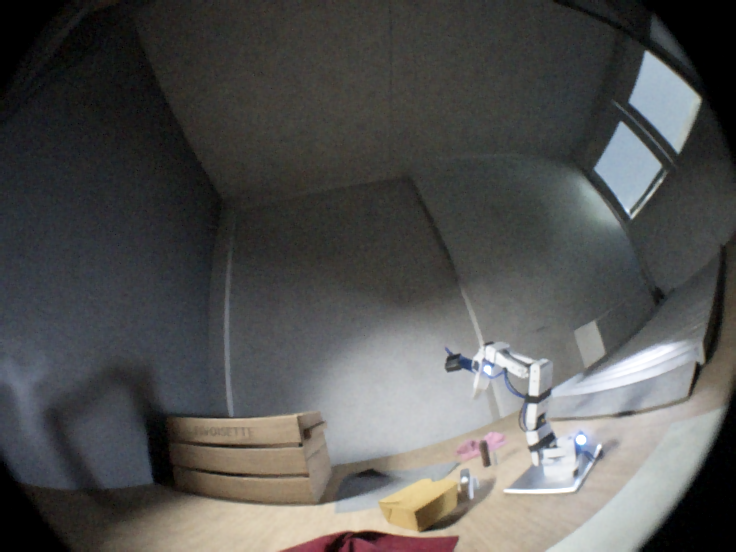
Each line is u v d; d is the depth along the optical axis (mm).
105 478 268
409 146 1669
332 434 1013
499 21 764
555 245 1350
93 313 492
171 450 522
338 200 1703
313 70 1069
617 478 114
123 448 415
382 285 1369
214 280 1401
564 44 759
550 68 993
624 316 854
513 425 730
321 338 1249
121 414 480
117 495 245
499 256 1341
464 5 711
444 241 1416
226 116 1180
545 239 1378
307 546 227
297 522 362
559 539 89
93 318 487
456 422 988
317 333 1263
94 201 523
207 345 1202
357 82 1182
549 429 328
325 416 1058
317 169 1722
